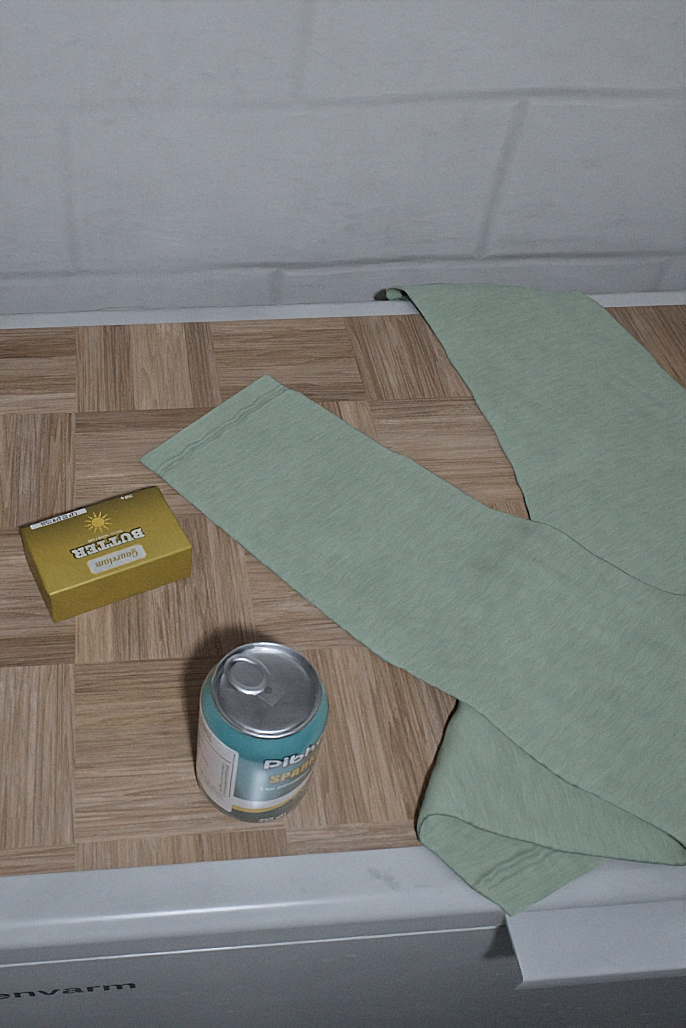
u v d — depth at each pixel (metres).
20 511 0.749
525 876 0.563
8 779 0.601
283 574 0.708
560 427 0.817
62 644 0.668
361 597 0.694
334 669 0.658
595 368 0.869
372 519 0.744
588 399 0.841
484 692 0.627
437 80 0.894
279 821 0.586
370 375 0.863
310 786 0.601
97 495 0.761
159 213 0.979
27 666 0.656
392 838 0.580
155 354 0.878
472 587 0.696
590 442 0.805
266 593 0.700
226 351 0.882
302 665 0.535
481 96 0.910
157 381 0.853
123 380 0.853
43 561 0.670
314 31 0.851
